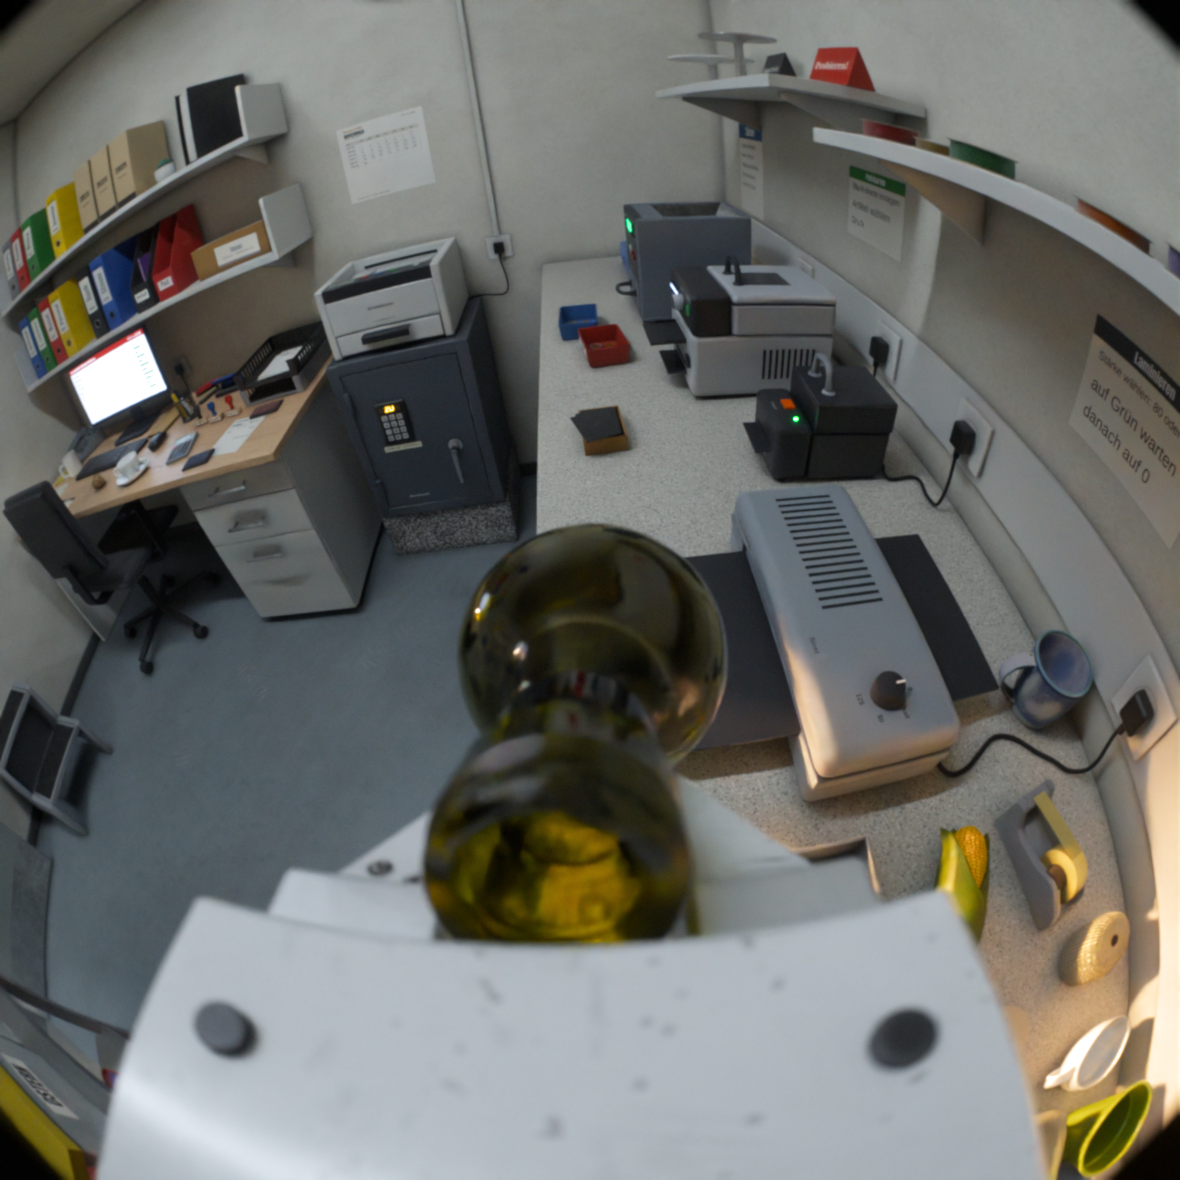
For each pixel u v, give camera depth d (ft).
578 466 2.934
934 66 1.298
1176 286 0.393
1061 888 1.057
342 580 6.024
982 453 2.075
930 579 1.975
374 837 4.559
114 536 5.800
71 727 4.656
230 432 5.090
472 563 6.830
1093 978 0.756
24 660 4.846
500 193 5.118
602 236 5.567
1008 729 1.639
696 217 3.546
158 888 4.048
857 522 1.989
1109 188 0.756
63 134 2.529
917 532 2.371
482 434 5.843
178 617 6.336
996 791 1.495
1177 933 0.543
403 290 4.688
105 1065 1.336
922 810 1.523
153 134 3.275
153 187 3.437
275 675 5.928
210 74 3.135
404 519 6.652
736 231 3.612
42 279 3.761
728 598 2.024
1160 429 0.983
